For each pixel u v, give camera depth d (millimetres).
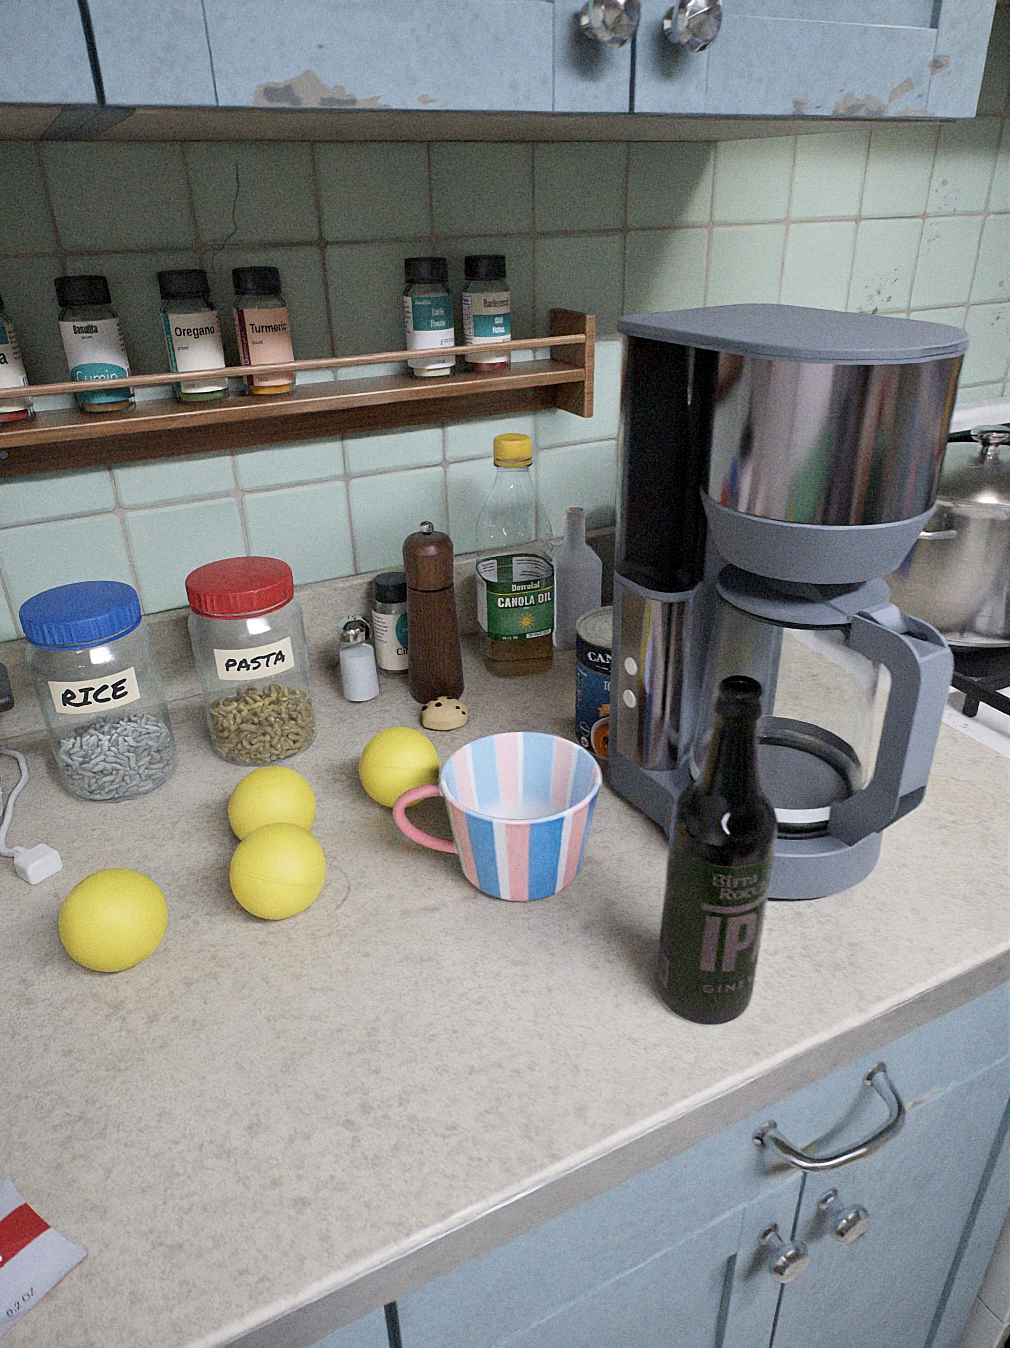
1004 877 672
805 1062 549
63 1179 479
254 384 808
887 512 527
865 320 580
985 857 692
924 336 517
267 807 675
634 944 619
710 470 572
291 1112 511
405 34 512
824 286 1102
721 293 1042
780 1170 657
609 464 1068
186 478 862
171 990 591
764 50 611
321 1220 457
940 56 673
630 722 719
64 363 779
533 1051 544
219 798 777
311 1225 455
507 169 879
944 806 749
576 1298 605
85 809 766
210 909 657
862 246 1104
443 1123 503
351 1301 442
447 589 865
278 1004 579
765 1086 539
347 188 823
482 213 885
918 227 1130
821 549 540
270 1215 460
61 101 456
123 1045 553
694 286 1023
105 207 747
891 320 578
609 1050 544
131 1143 496
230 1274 435
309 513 929
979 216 1167
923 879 672
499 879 638
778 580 615
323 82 504
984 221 1174
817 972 594
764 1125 616
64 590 753
